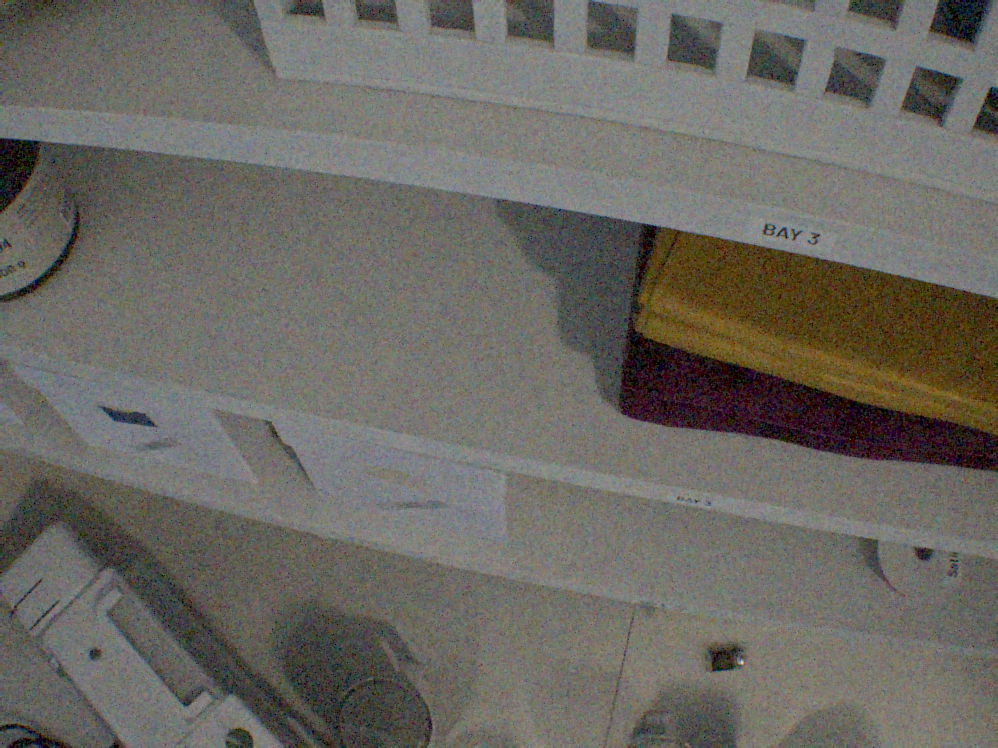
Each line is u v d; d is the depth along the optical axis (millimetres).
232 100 344
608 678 1105
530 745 1074
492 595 1157
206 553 1192
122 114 345
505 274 599
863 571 729
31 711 1099
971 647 694
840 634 719
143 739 815
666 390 516
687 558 743
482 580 1165
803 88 292
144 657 850
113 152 663
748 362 493
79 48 365
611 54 305
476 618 1145
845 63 334
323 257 611
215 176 646
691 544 748
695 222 329
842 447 521
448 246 610
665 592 732
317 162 348
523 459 546
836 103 294
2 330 600
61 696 1109
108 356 587
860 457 527
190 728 820
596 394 561
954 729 1043
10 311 606
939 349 469
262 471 790
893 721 1056
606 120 330
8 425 818
